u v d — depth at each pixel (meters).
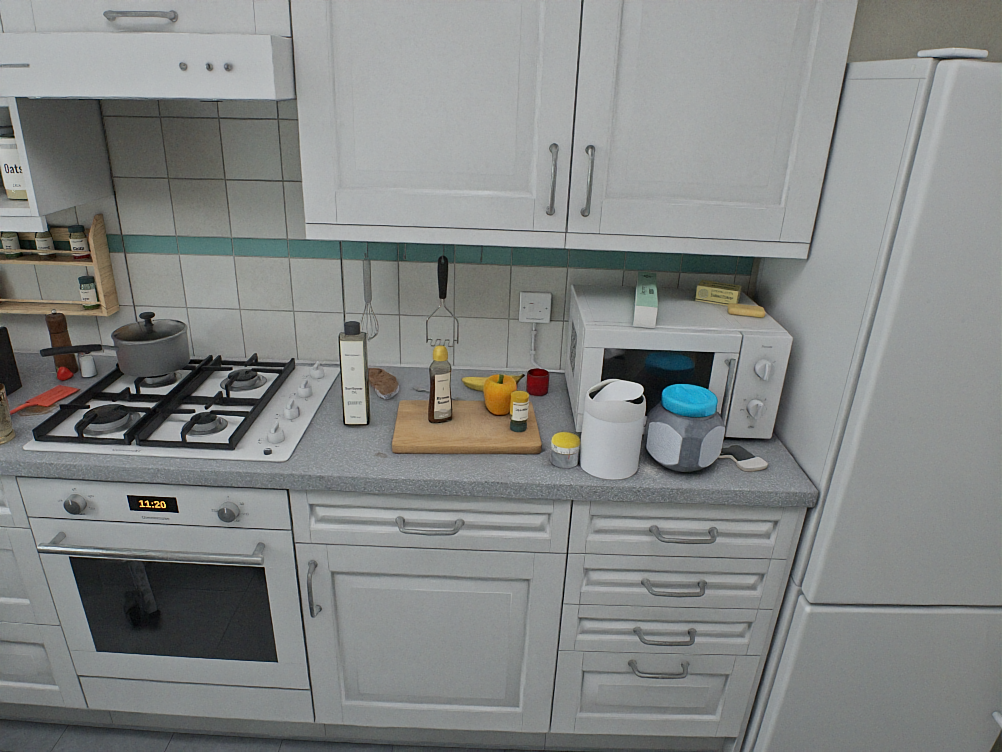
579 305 1.605
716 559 1.464
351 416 1.555
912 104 1.101
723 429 1.403
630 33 1.299
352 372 1.511
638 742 1.794
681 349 1.469
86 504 1.424
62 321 1.732
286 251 1.793
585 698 1.645
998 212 1.083
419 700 1.655
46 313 1.802
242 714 1.678
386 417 1.621
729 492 1.380
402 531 1.395
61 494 1.418
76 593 1.527
